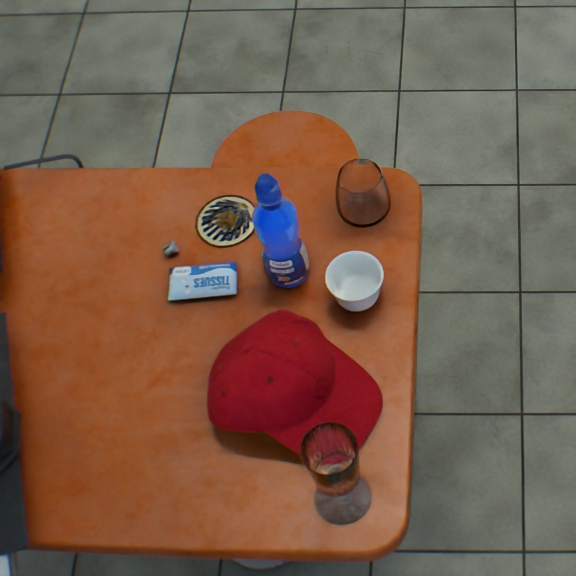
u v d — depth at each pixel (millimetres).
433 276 2701
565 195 2830
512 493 2375
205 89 3072
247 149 2368
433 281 2693
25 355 1744
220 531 1570
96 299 1803
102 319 1780
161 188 1931
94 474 1624
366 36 3171
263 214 1678
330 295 1797
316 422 1623
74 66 3139
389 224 1875
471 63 3099
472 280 2691
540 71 3075
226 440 1653
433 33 3170
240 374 1597
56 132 2998
